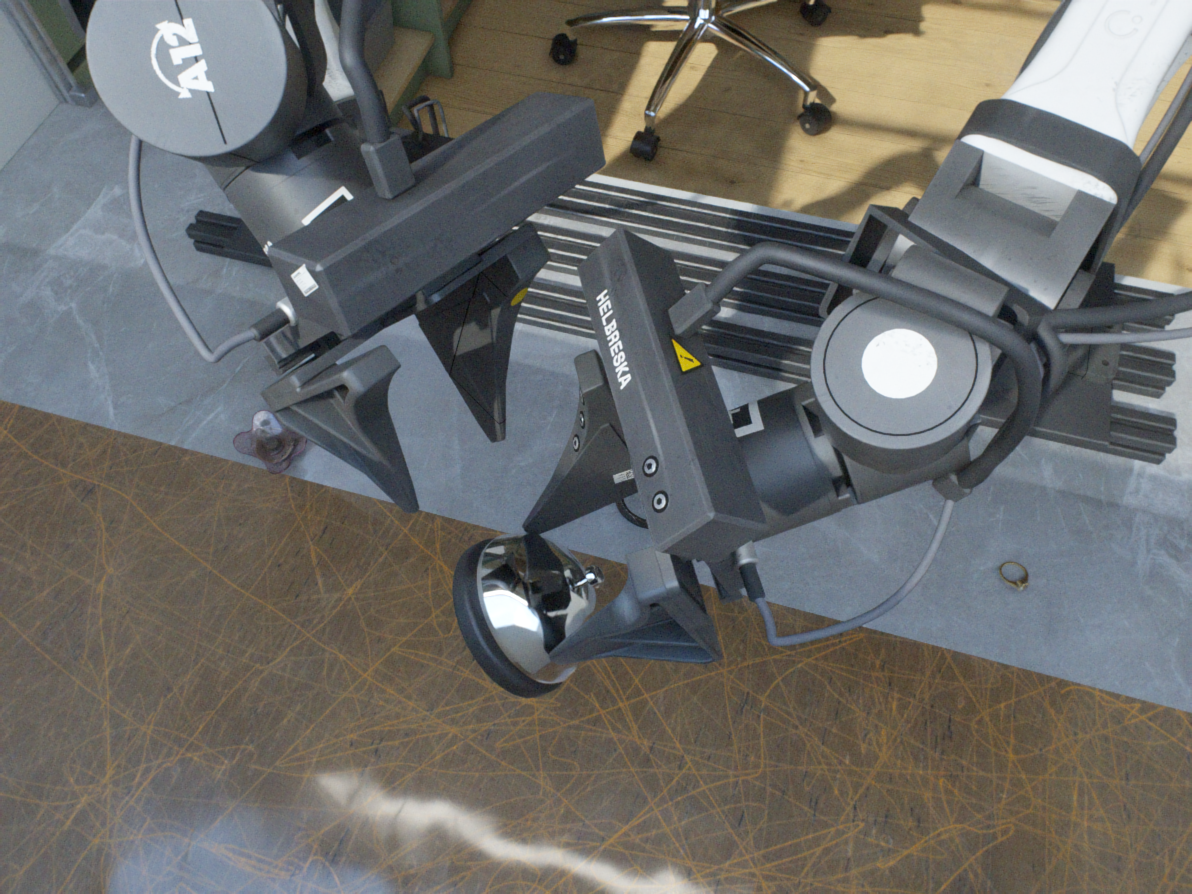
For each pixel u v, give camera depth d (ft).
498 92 7.107
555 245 2.870
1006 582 2.365
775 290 2.757
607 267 1.134
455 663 2.308
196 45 0.921
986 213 1.221
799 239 2.856
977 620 2.331
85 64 3.769
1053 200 1.255
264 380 2.762
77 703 2.282
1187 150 6.600
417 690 2.276
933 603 2.356
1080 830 2.076
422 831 2.112
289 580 2.433
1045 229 1.206
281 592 2.416
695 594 1.223
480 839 2.100
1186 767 2.138
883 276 0.983
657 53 7.291
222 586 2.429
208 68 0.928
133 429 2.687
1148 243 6.172
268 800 2.155
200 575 2.447
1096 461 2.551
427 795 2.151
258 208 1.178
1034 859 2.049
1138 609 2.334
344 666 2.312
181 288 2.953
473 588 1.492
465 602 1.475
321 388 1.160
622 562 2.436
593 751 2.191
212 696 2.282
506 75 7.205
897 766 2.156
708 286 1.056
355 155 1.205
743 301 2.814
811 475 1.228
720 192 6.512
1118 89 1.221
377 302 0.949
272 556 2.469
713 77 7.130
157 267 1.166
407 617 2.372
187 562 2.467
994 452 1.155
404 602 2.393
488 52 7.351
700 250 2.976
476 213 1.009
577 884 2.048
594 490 1.517
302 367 1.271
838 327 1.030
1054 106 1.231
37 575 2.459
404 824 2.120
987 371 0.981
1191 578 2.372
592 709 2.241
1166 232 6.217
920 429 0.988
